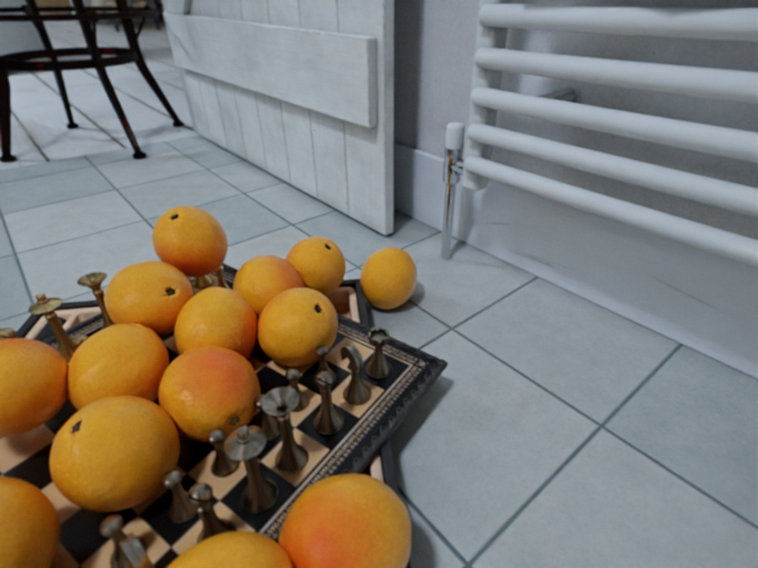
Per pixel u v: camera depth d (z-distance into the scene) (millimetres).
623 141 529
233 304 422
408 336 569
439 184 768
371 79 649
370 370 445
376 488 290
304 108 834
